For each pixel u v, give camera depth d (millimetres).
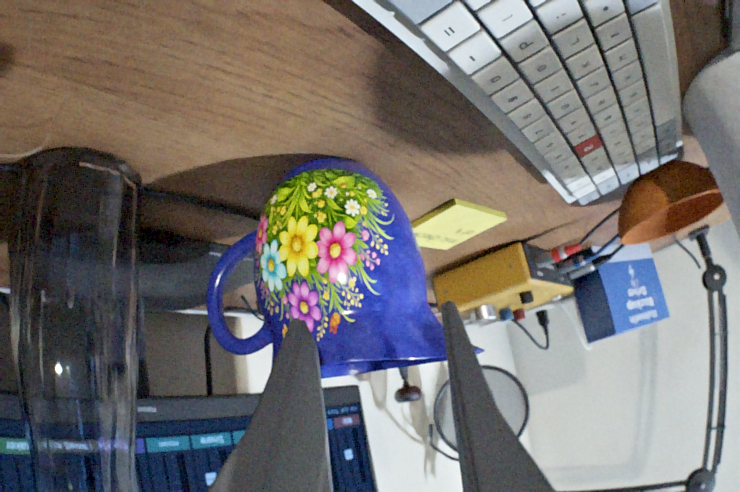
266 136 228
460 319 87
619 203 423
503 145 278
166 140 211
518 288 470
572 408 1073
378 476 681
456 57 152
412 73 200
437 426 669
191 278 377
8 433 218
